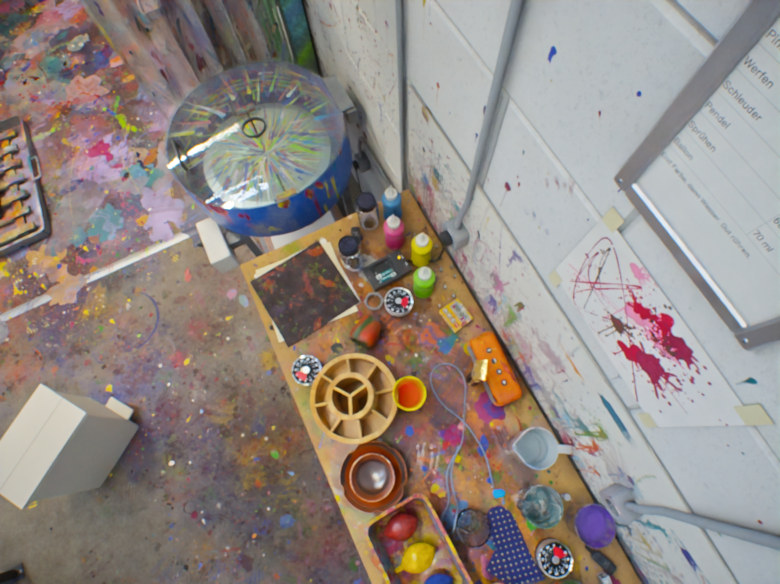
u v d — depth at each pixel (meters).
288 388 1.988
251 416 1.950
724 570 0.636
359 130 1.679
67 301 2.158
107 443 1.775
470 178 0.841
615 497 0.834
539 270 0.790
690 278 0.461
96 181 2.396
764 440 0.466
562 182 0.601
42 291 2.180
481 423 1.108
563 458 1.074
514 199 0.756
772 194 0.332
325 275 1.248
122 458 1.900
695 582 0.741
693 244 0.428
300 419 1.941
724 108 0.337
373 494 1.017
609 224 0.544
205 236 1.481
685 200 0.413
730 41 0.303
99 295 2.165
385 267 1.242
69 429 1.539
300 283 1.242
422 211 1.358
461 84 0.744
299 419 1.941
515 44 0.557
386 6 0.887
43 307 2.151
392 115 1.193
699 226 0.411
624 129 0.453
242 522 1.805
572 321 0.760
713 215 0.391
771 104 0.303
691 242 0.429
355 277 1.250
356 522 1.038
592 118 0.490
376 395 1.066
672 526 0.732
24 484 1.479
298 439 1.912
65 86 2.643
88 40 2.772
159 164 2.422
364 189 2.203
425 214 1.341
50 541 1.792
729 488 0.552
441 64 0.779
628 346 0.627
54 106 2.591
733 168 0.353
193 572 1.745
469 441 1.094
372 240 1.288
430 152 1.027
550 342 0.875
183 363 2.038
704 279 0.426
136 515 1.821
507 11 0.541
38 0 2.894
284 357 1.177
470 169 0.873
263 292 1.235
